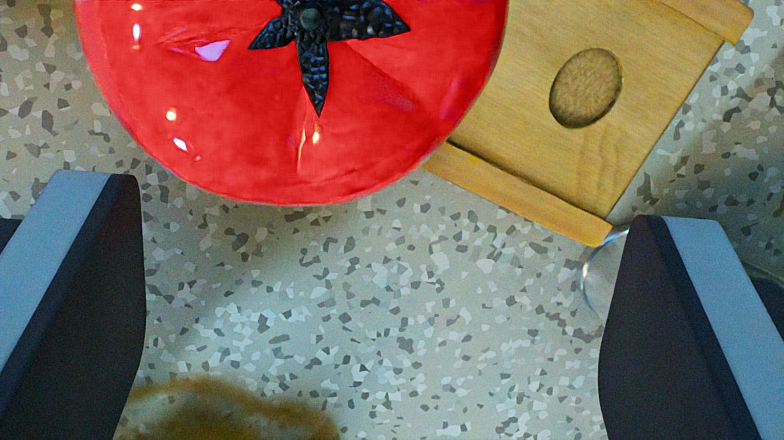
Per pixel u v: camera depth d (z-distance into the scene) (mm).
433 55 134
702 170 226
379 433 245
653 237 86
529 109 194
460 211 223
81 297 77
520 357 241
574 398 249
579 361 244
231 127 133
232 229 217
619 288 95
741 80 218
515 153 197
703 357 71
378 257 225
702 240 85
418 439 248
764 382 69
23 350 67
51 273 75
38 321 70
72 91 200
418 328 234
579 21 188
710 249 84
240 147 134
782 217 235
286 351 232
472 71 138
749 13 190
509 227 226
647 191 227
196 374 231
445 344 237
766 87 220
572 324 239
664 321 81
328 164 139
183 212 214
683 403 75
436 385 241
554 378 245
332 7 131
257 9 130
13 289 73
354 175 140
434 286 230
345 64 134
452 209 222
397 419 244
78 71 198
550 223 203
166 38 130
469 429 248
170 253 217
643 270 88
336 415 241
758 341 73
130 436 236
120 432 235
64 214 83
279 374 234
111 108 140
